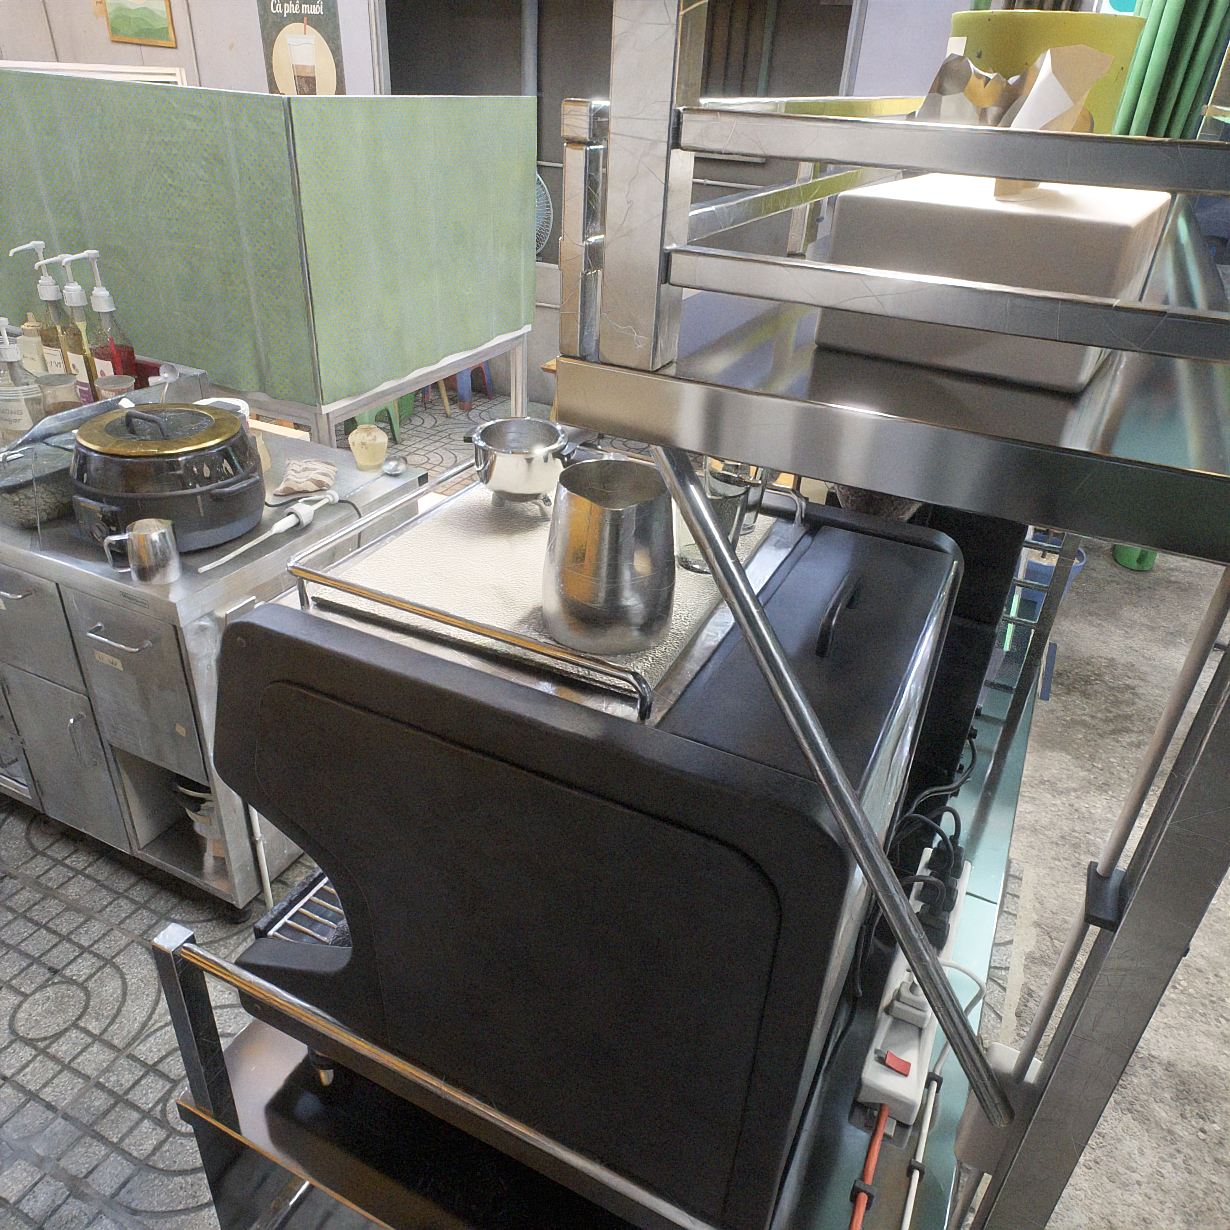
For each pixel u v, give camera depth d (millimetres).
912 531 736
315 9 4912
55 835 2275
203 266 2253
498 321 2957
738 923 490
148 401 2155
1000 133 253
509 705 510
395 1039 703
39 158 2308
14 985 1916
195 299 2307
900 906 385
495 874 563
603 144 5385
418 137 2362
